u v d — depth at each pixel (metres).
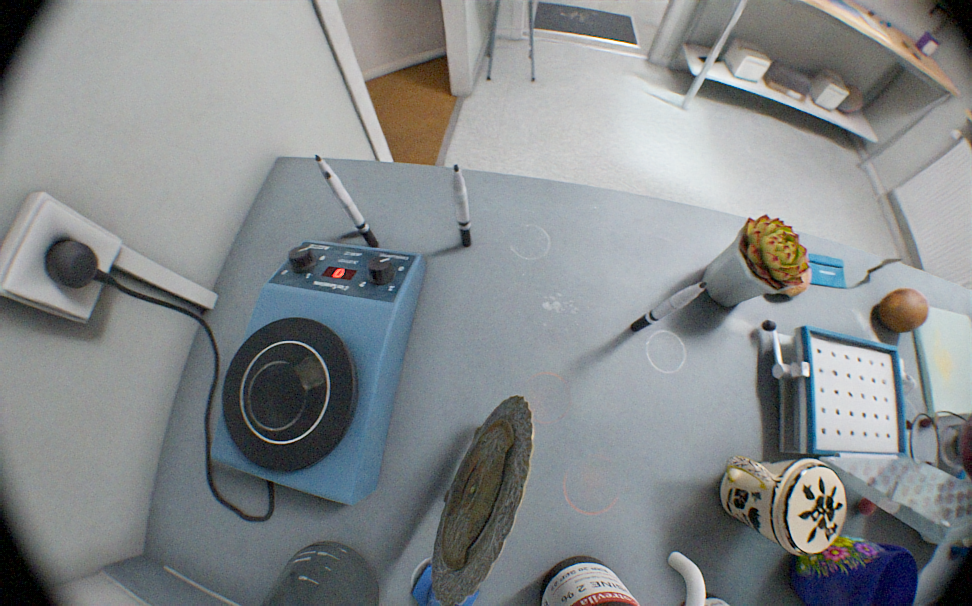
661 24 1.766
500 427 0.247
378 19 1.545
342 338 0.282
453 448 0.315
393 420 0.324
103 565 0.195
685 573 0.127
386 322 0.288
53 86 0.138
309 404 0.244
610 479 0.305
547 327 0.362
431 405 0.330
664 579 0.266
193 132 0.301
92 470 0.208
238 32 0.315
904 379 0.323
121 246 0.230
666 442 0.317
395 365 0.314
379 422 0.285
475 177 0.437
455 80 1.683
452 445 0.316
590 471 0.308
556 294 0.377
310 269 0.320
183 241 0.320
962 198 0.982
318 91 0.516
